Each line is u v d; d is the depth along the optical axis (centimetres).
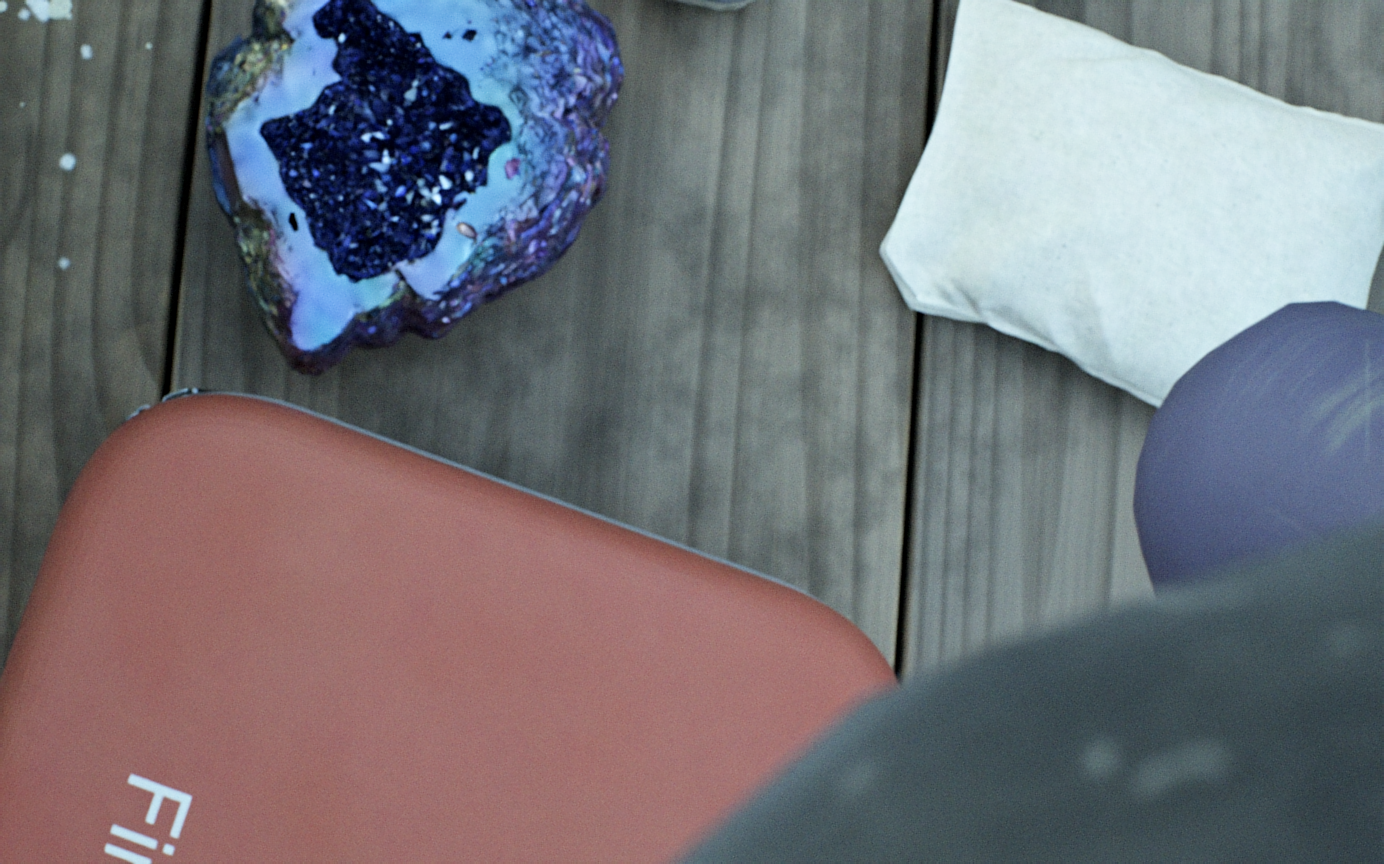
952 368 57.4
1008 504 57.3
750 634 48.2
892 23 58.1
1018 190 55.5
